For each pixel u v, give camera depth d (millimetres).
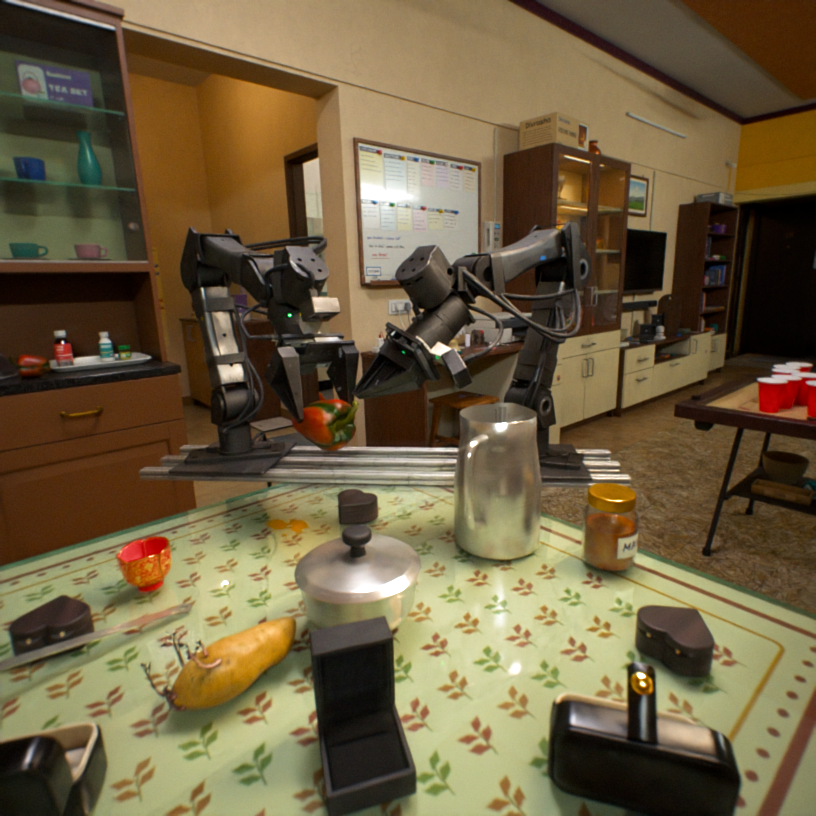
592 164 3429
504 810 367
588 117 3970
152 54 2157
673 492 2714
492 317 786
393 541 584
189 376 4934
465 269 757
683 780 306
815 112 5520
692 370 5026
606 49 3950
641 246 4676
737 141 6023
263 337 764
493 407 749
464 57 3045
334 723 408
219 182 4620
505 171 3421
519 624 565
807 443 3440
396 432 2761
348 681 429
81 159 1772
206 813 370
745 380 2332
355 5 2528
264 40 2264
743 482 2171
